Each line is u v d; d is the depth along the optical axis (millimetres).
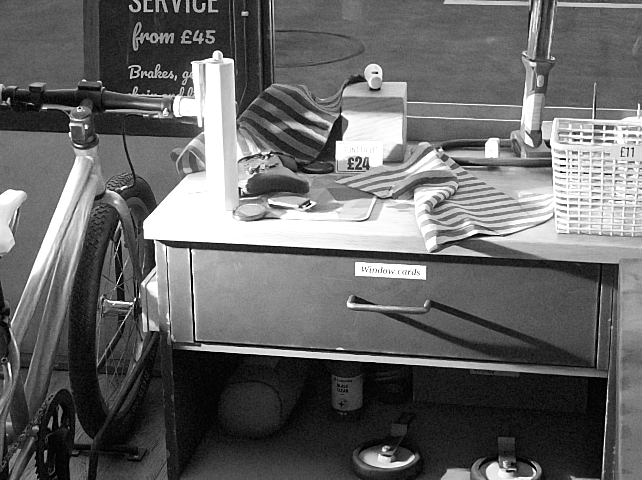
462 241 2246
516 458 2510
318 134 2609
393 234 2264
